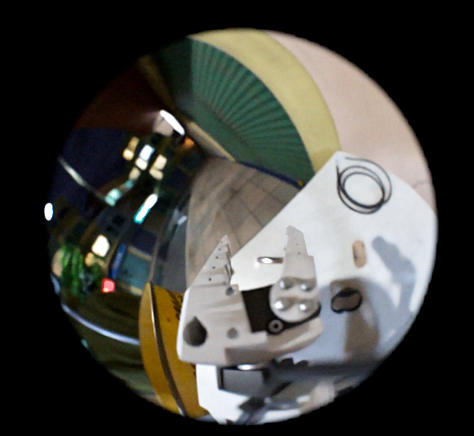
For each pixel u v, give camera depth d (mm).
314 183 355
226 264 75
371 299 99
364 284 133
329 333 130
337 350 83
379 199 155
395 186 100
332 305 169
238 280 398
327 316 162
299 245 77
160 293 117
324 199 305
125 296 345
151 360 78
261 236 424
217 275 65
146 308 178
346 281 173
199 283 60
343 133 248
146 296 179
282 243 352
